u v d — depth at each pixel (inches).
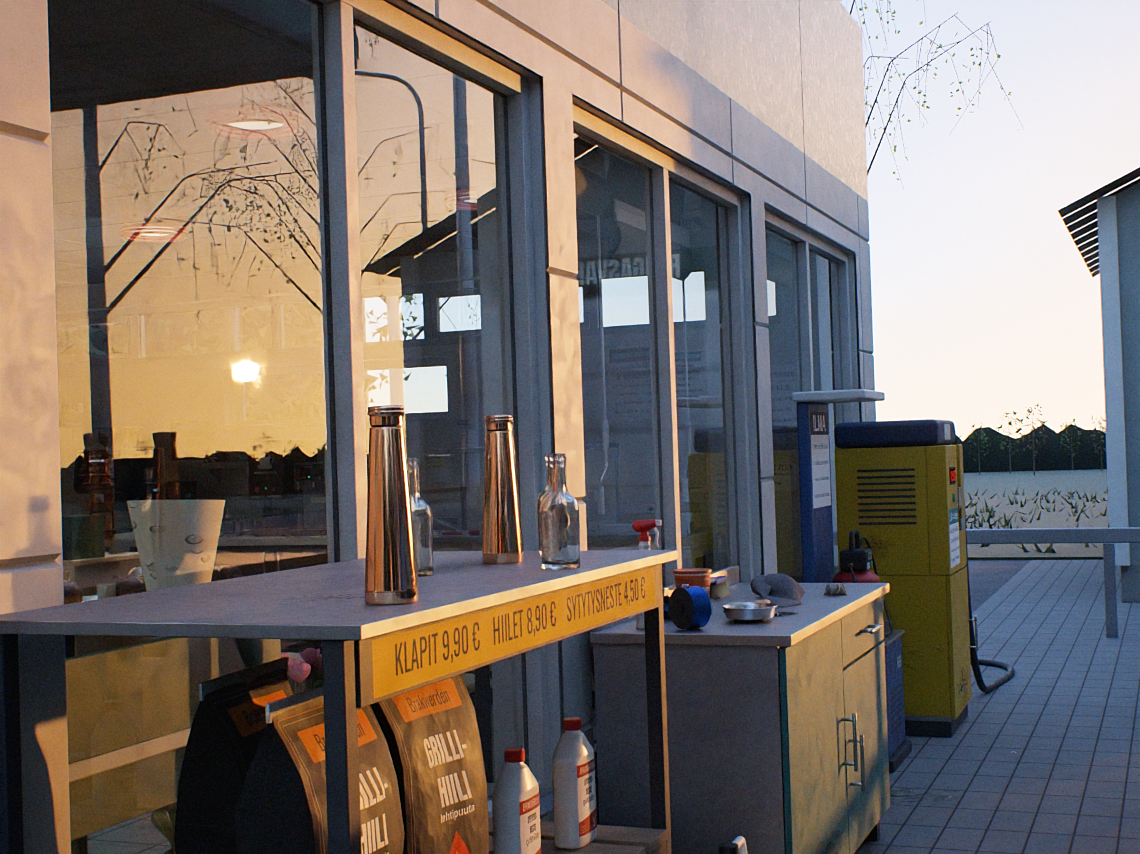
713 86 210.54
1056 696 300.91
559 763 105.65
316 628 69.06
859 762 180.26
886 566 267.08
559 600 92.74
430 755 85.70
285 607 77.62
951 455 269.98
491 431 103.86
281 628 69.75
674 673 152.94
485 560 103.65
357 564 107.59
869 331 313.03
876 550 267.74
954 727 266.49
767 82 239.58
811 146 267.87
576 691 154.79
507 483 103.56
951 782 228.52
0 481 80.02
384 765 79.53
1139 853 186.45
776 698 148.99
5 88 81.44
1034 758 243.59
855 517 269.15
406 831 82.96
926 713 264.41
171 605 80.82
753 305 228.25
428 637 76.44
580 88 162.22
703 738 151.79
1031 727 269.67
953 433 282.16
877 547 267.68
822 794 161.41
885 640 239.50
